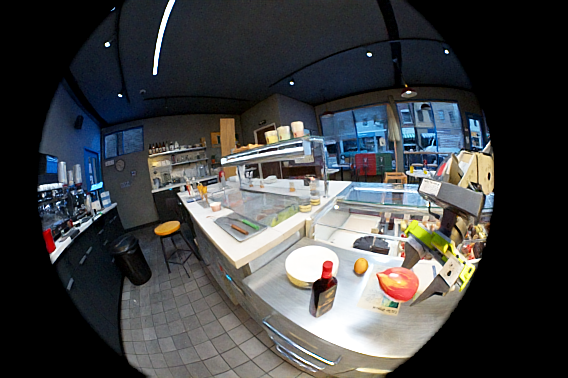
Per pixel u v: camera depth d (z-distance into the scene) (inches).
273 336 12.42
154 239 81.05
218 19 28.55
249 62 67.81
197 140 139.84
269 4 23.53
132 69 34.10
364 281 10.37
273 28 39.43
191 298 35.72
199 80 75.35
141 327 13.68
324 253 15.72
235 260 14.65
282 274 15.22
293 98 138.17
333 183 44.15
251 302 18.60
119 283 25.87
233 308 33.19
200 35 35.44
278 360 13.40
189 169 135.46
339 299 9.42
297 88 113.25
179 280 44.70
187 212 55.95
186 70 59.32
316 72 83.46
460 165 2.32
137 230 95.00
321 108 160.21
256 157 37.65
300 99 142.15
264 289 13.06
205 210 35.02
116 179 82.74
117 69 25.80
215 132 152.43
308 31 40.48
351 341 4.21
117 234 46.46
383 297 7.06
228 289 30.11
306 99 142.61
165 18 15.79
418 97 63.38
